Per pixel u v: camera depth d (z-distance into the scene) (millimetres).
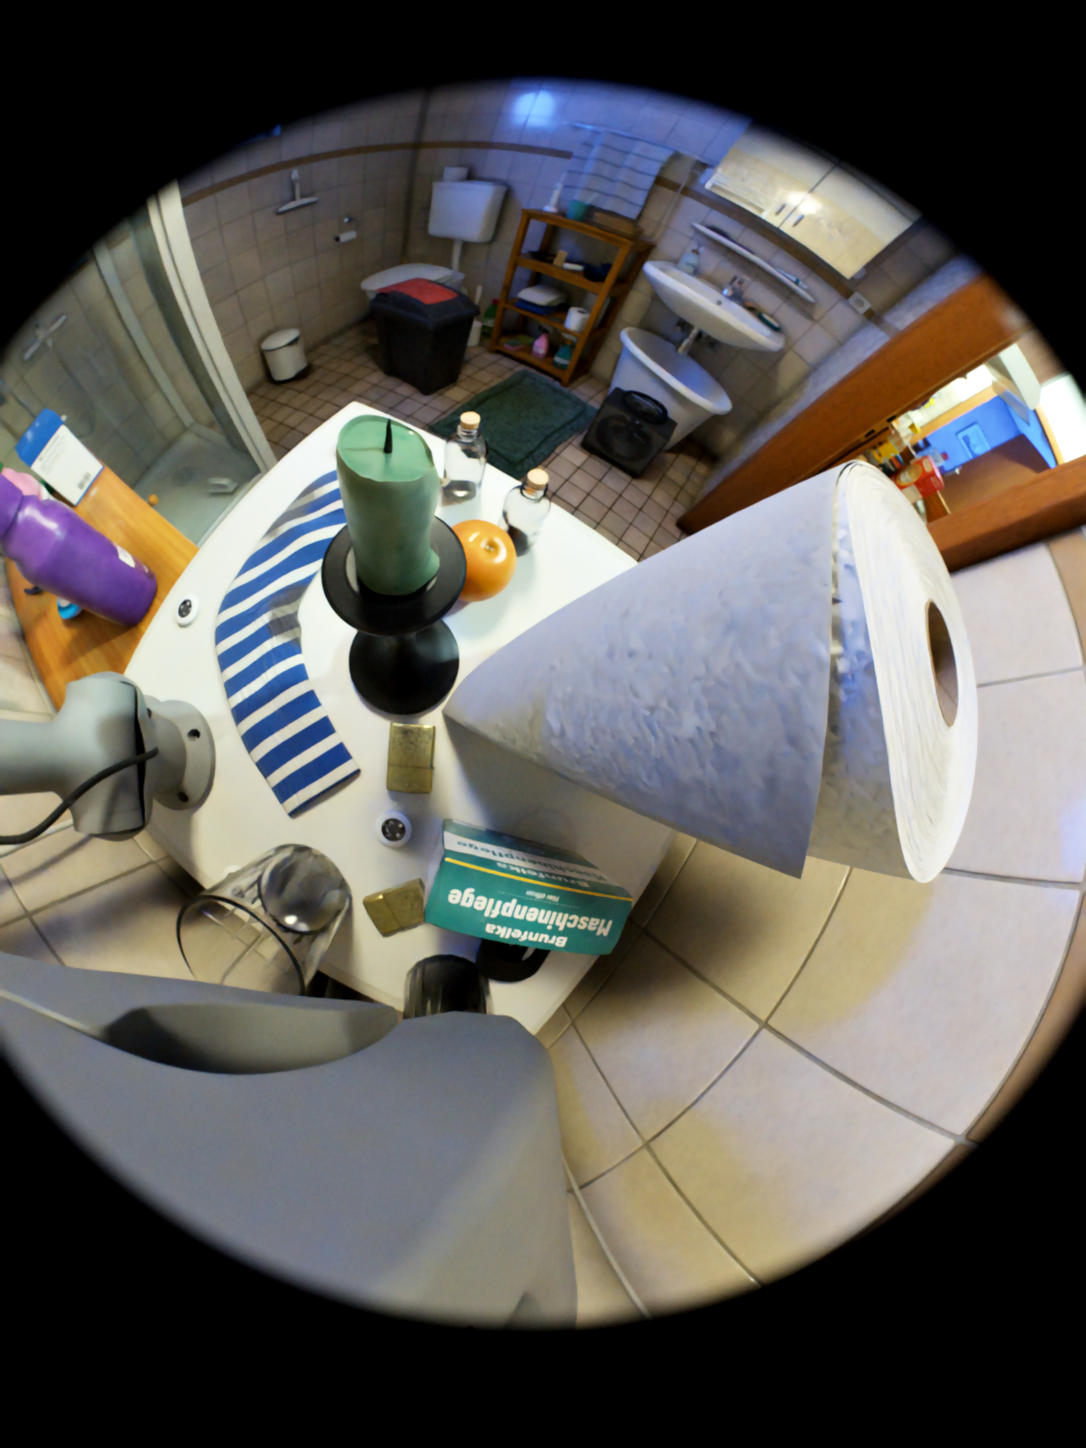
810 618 60
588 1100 217
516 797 313
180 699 250
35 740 75
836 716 62
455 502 327
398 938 276
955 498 1172
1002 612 118
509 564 277
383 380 1203
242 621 264
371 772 288
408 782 282
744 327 621
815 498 64
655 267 576
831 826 71
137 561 247
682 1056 196
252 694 262
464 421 231
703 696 86
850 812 63
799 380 872
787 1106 92
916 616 62
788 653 64
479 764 309
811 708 59
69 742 104
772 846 71
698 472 1510
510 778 313
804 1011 146
